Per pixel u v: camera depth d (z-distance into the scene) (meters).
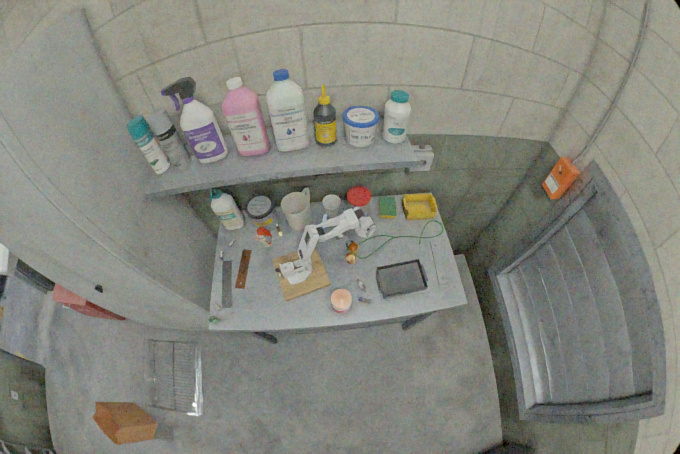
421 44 0.559
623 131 0.423
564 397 0.729
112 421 0.936
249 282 0.942
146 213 0.719
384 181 1.065
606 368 0.514
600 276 0.662
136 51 0.438
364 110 0.662
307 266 0.881
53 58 0.217
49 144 0.289
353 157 0.677
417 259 0.940
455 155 0.953
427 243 1.010
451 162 0.988
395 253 0.992
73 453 0.676
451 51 0.571
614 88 0.398
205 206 1.077
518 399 1.039
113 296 0.894
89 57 0.347
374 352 1.538
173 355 1.495
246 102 0.545
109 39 0.366
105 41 0.364
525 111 0.741
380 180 1.058
